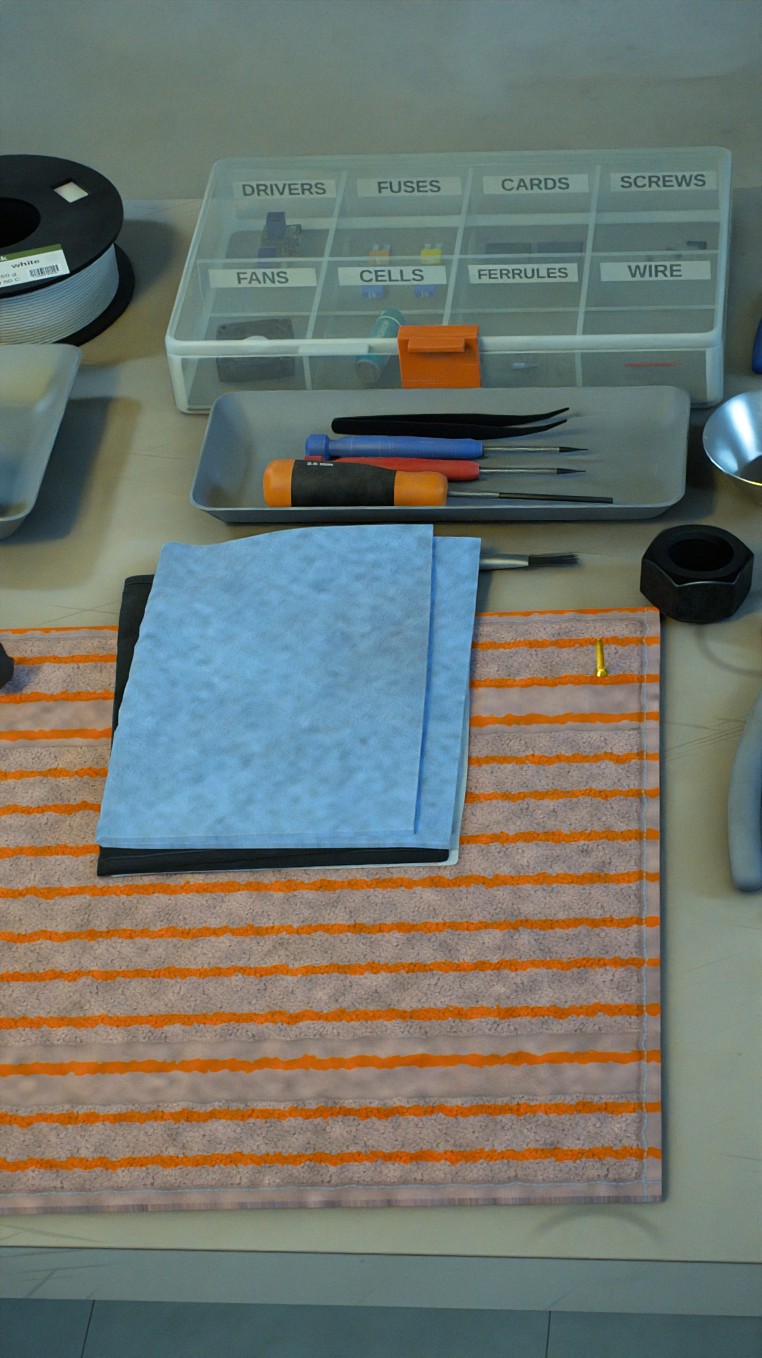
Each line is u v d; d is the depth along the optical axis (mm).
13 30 2071
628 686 1543
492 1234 1306
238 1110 1362
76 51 2075
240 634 1581
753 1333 2215
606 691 1542
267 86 2077
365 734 1518
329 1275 1316
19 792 1523
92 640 1603
